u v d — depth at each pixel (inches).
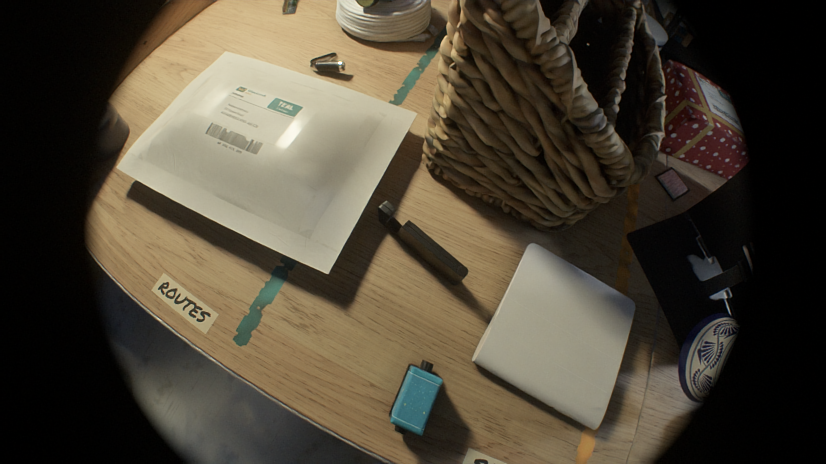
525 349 11.32
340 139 13.02
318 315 11.86
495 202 14.23
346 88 15.61
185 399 13.75
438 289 12.77
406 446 10.18
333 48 18.74
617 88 10.44
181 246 12.42
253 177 11.91
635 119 14.70
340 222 12.25
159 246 12.30
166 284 11.65
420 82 18.00
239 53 17.98
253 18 19.74
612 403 11.31
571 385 10.86
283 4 20.13
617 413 11.14
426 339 11.87
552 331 11.71
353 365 11.21
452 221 14.20
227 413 13.81
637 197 15.92
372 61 18.47
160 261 12.03
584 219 14.95
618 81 10.50
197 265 12.16
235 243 12.76
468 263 13.39
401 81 17.89
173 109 14.04
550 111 8.71
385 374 11.19
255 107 12.79
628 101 15.85
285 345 11.26
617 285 13.57
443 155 13.44
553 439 10.62
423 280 12.87
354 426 10.31
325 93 14.91
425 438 10.35
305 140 12.25
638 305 13.25
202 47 18.09
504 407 11.03
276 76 15.41
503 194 13.24
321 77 17.49
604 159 9.03
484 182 13.40
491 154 11.57
